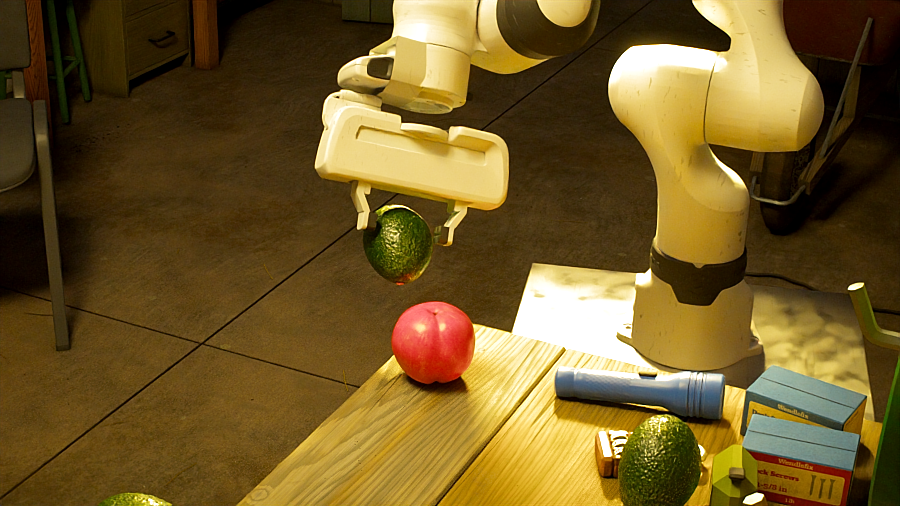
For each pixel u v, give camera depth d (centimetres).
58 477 277.0
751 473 120.5
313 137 444.1
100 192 402.0
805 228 392.9
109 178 411.2
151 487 275.3
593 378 140.1
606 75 505.7
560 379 140.7
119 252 367.8
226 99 473.2
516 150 438.8
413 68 144.7
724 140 167.5
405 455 132.2
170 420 297.1
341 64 508.7
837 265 372.3
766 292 197.9
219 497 273.2
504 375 145.7
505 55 148.9
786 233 389.5
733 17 165.8
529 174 422.0
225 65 504.8
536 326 187.5
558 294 195.8
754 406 134.6
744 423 135.9
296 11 566.9
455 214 149.4
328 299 347.8
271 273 359.5
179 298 346.1
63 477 277.1
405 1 147.5
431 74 145.2
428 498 126.2
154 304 342.9
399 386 143.2
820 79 504.4
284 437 292.8
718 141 168.2
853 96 392.5
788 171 370.1
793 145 165.1
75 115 456.7
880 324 343.4
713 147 446.0
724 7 166.5
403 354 140.8
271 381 312.6
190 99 472.4
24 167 301.2
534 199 405.6
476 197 148.8
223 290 350.5
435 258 369.8
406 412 138.9
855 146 450.7
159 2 477.6
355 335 332.2
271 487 126.9
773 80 163.2
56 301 318.7
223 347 325.3
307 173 418.2
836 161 438.6
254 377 313.9
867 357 328.6
